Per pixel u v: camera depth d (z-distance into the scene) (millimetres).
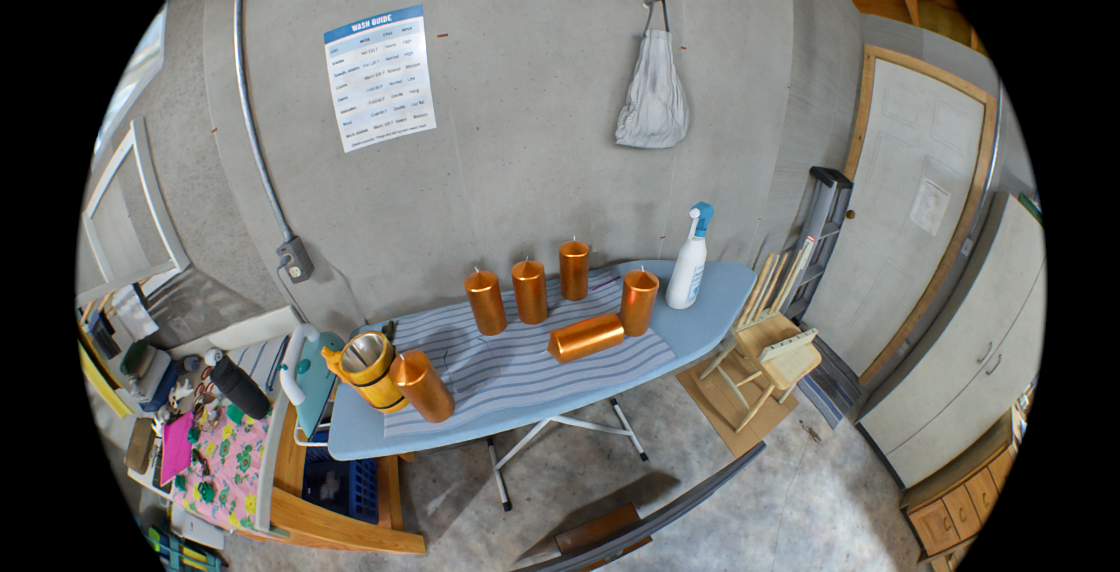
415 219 598
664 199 817
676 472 1044
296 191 433
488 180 611
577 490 1023
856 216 1108
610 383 493
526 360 543
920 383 549
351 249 571
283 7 177
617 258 895
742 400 1122
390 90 412
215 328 455
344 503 673
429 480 1030
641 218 831
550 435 1245
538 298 579
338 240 544
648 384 1450
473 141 545
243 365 447
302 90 321
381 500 763
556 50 475
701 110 664
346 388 470
